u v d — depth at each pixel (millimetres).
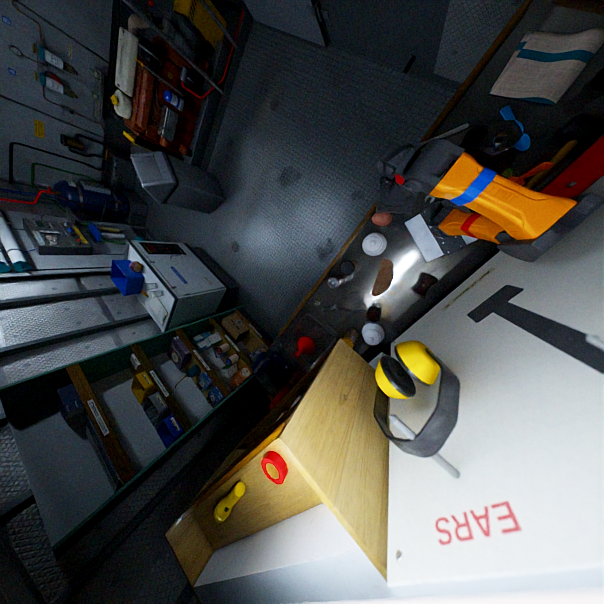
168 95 1780
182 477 1277
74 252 2102
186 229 2830
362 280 864
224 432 1598
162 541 1082
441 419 224
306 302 1018
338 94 1568
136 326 1943
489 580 149
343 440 350
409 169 362
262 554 430
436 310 609
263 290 2305
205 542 688
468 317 432
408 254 761
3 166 2402
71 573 892
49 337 1468
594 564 119
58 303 1728
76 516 974
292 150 1838
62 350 1490
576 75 501
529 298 324
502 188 303
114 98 1713
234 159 2190
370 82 1451
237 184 2229
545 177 561
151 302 1993
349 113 1553
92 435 1088
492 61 574
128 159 3120
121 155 3090
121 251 2540
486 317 380
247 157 2100
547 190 447
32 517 943
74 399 1116
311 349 1024
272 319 2312
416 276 760
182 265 2136
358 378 523
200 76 2204
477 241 656
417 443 224
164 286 1764
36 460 1035
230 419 1747
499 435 213
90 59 2359
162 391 1311
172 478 1286
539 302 301
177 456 1378
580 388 186
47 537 925
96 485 1074
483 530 169
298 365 1122
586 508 136
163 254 2107
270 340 2327
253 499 508
